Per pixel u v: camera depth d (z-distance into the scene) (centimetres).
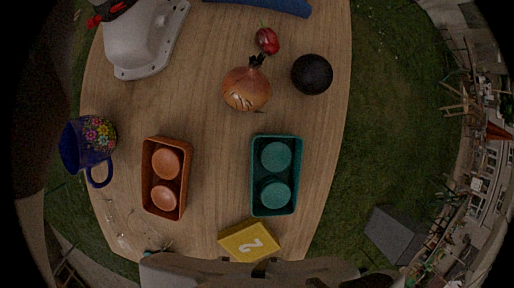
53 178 53.5
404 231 78.2
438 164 147.5
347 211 114.7
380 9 77.7
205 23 20.9
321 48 25.5
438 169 149.6
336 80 27.4
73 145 13.3
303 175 30.6
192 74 23.0
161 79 22.0
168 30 19.1
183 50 21.6
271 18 22.7
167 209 23.6
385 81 95.0
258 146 27.4
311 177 31.0
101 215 24.2
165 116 23.7
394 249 81.1
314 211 33.3
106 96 19.7
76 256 74.4
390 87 96.8
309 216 33.4
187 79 23.0
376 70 91.6
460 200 70.9
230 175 28.0
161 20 14.7
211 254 31.7
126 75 19.3
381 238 99.9
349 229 121.8
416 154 118.7
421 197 150.1
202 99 24.3
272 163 26.3
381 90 95.9
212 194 28.3
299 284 8.0
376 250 150.3
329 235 117.8
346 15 24.2
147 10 11.8
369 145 103.8
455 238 312.0
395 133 107.7
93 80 17.7
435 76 109.3
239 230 28.0
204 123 25.2
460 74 138.6
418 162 126.7
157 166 21.9
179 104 23.7
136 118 22.5
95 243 80.7
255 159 27.9
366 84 92.2
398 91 99.4
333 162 31.2
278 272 10.6
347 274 8.2
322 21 24.0
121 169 23.7
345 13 24.1
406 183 128.2
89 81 17.3
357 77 90.2
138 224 26.8
